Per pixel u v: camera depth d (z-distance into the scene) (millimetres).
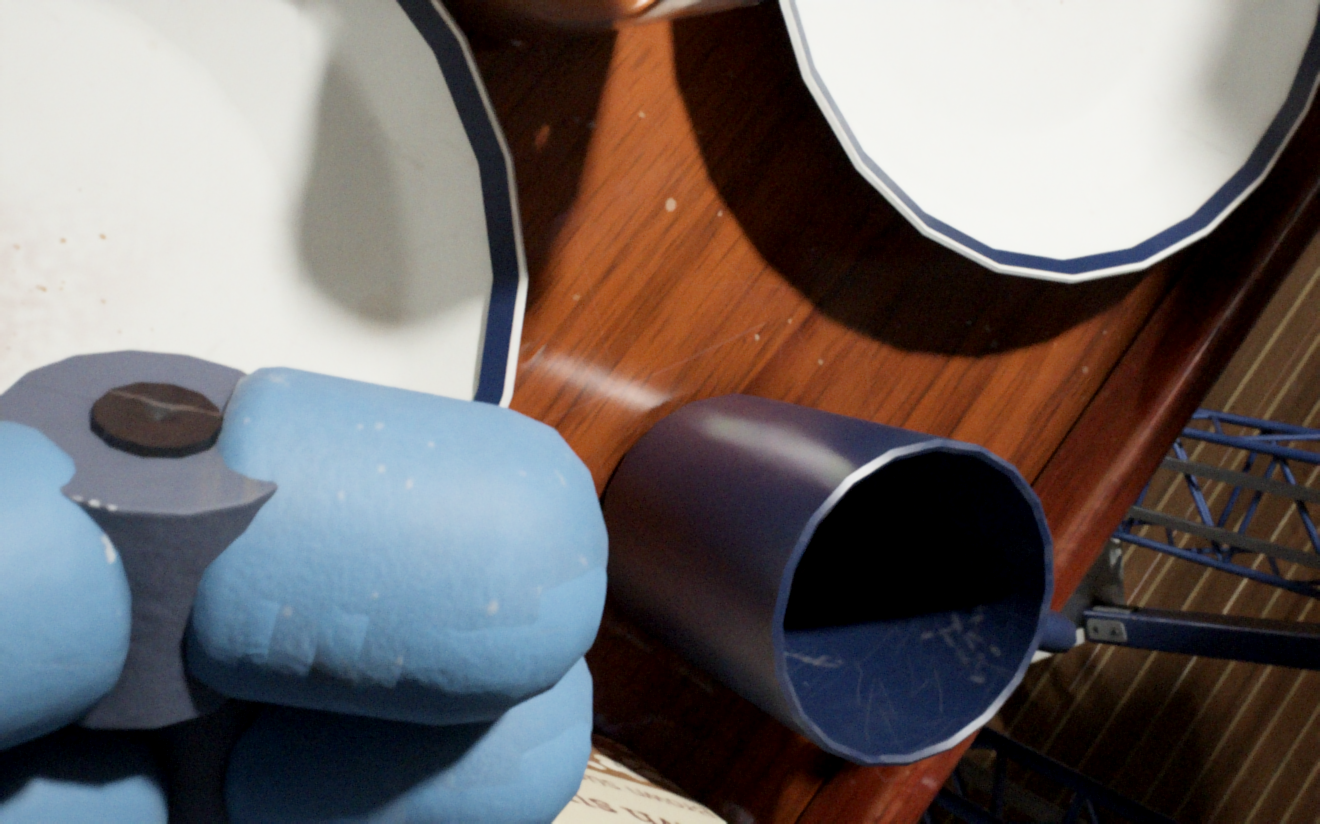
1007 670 340
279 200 318
